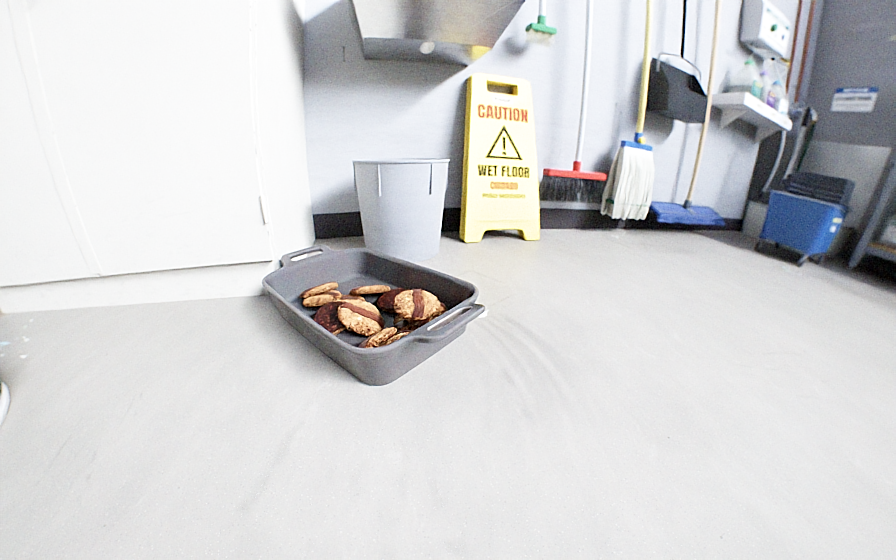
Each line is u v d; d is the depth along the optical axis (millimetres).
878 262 1024
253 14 338
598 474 255
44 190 331
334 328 449
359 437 301
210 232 490
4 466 144
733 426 285
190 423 276
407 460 277
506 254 894
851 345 409
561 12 790
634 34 872
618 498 225
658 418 319
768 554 138
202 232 485
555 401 362
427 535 200
